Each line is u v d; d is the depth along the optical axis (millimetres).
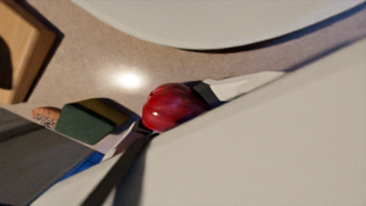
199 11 55
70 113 96
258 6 50
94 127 106
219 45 56
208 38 56
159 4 55
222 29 54
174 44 59
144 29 57
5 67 91
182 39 57
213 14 54
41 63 95
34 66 94
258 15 50
